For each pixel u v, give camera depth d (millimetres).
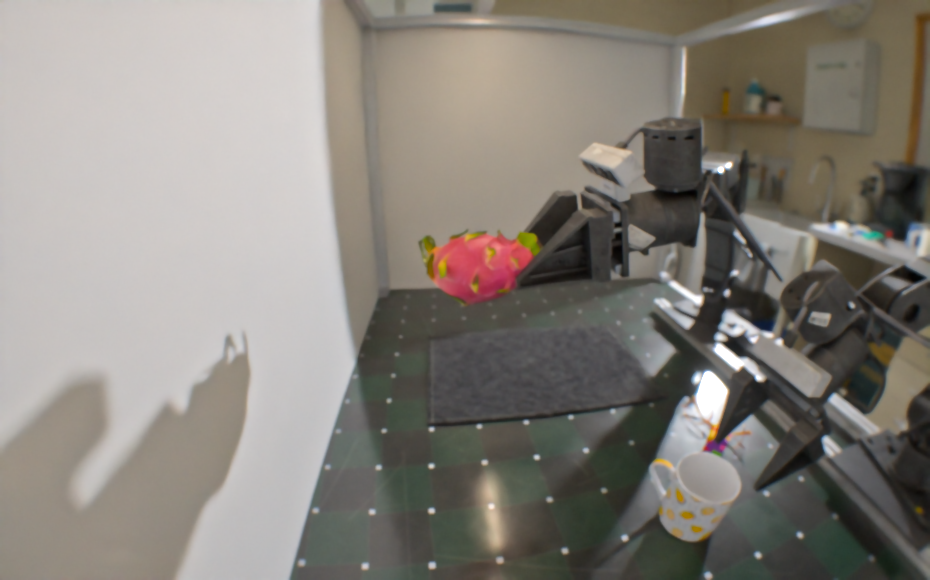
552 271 347
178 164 222
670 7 1986
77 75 121
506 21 855
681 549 340
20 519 77
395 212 1042
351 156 774
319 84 539
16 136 92
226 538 230
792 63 1602
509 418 585
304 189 495
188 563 178
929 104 911
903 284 253
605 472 470
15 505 77
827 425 280
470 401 627
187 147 231
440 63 908
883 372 272
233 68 284
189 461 210
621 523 388
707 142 2344
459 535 387
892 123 1077
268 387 357
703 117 2233
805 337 315
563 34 903
